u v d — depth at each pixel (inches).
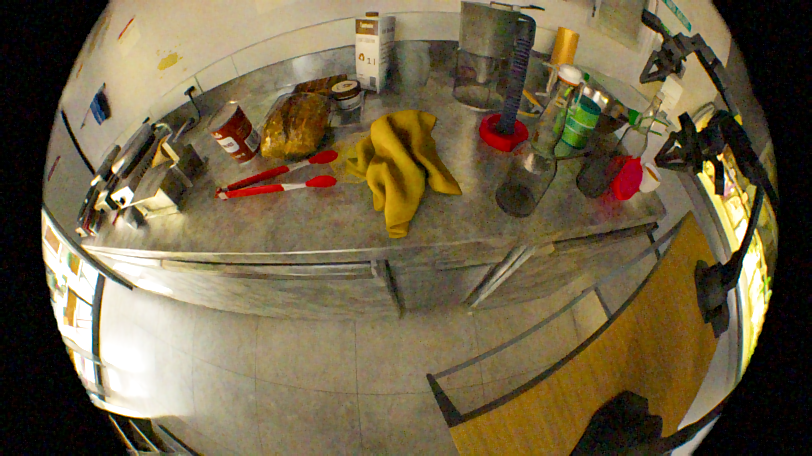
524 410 8.45
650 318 9.79
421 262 20.71
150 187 11.94
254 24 17.65
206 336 36.92
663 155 9.17
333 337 40.26
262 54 20.46
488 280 27.50
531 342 38.08
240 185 14.69
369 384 35.14
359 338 40.32
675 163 8.65
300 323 41.55
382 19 15.38
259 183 15.47
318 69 24.84
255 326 40.27
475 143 17.07
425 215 13.46
